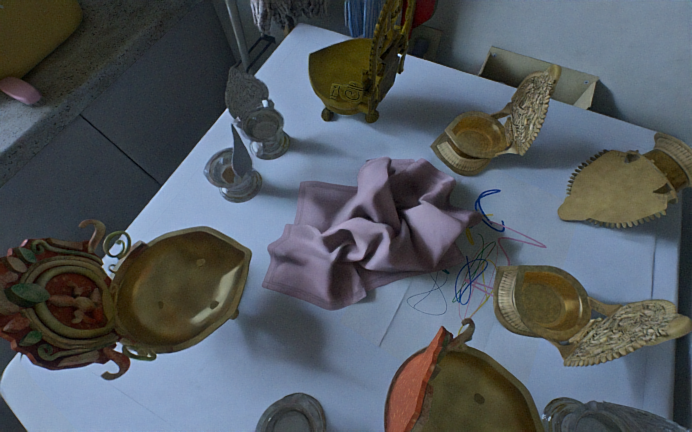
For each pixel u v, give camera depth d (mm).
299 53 560
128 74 714
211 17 859
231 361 351
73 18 657
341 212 420
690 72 507
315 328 364
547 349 350
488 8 560
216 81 970
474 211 406
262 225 421
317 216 409
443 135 472
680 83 526
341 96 398
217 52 928
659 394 331
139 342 303
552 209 422
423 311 370
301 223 412
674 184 370
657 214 358
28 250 240
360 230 344
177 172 460
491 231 410
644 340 236
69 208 712
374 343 356
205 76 922
